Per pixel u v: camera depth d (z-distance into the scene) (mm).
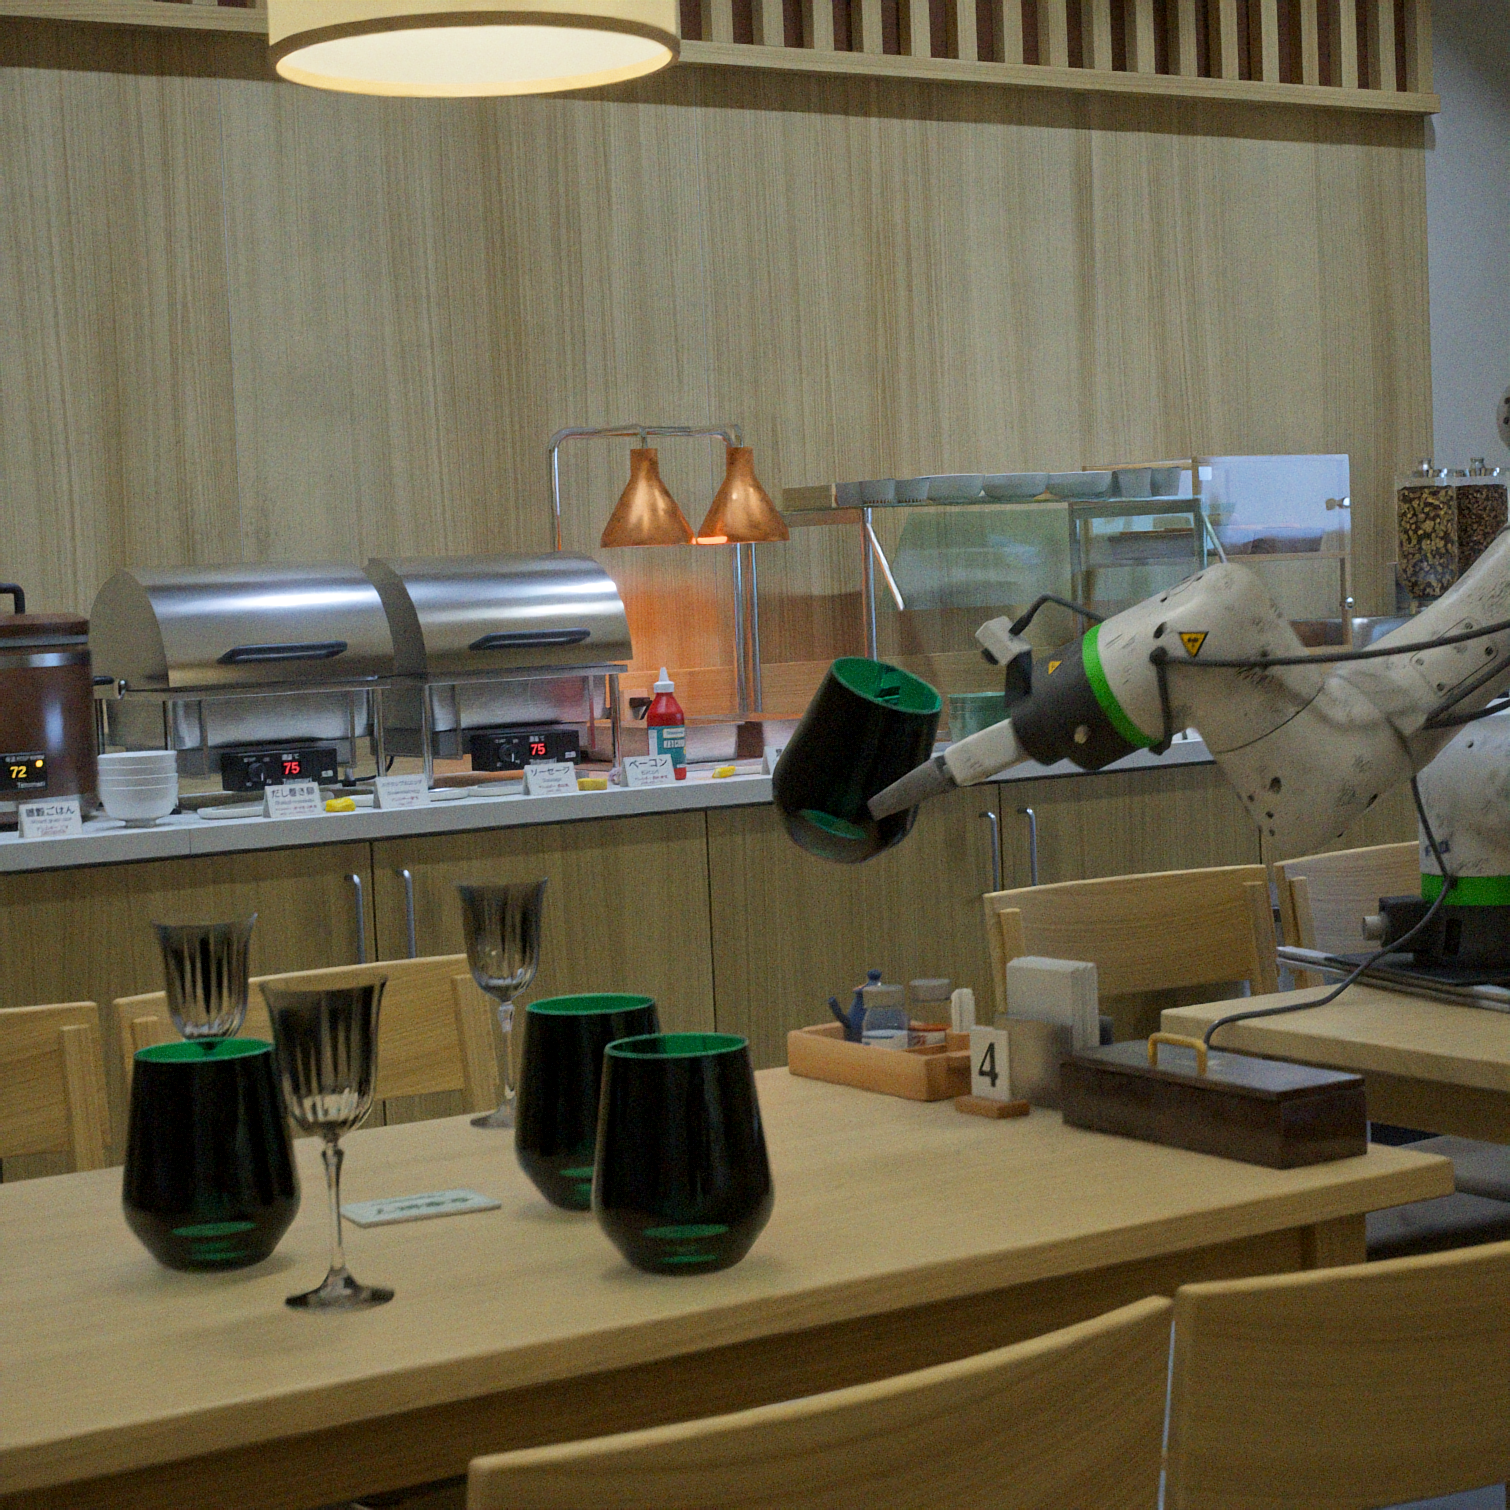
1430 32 6613
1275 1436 1610
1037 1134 2457
